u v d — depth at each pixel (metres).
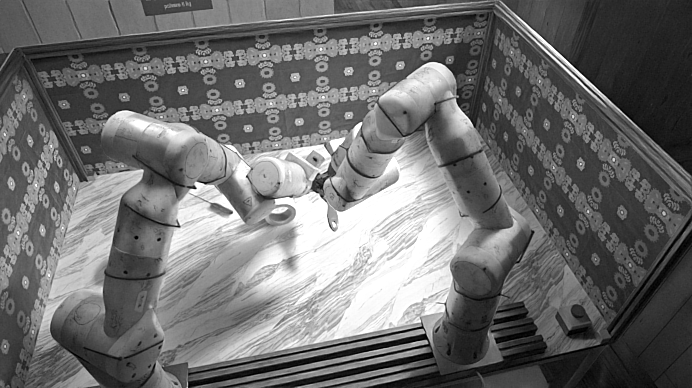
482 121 2.058
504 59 1.793
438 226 1.711
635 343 2.120
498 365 1.331
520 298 1.491
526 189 1.778
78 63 1.583
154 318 0.919
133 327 0.886
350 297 1.494
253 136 1.942
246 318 1.439
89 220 1.729
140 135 0.856
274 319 1.437
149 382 1.072
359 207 1.779
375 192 1.321
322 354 1.313
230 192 1.226
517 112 1.759
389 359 1.303
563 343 1.379
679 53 2.732
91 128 1.757
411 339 1.372
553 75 1.506
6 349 1.225
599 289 1.436
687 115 3.138
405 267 1.579
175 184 0.852
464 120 1.006
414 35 1.789
